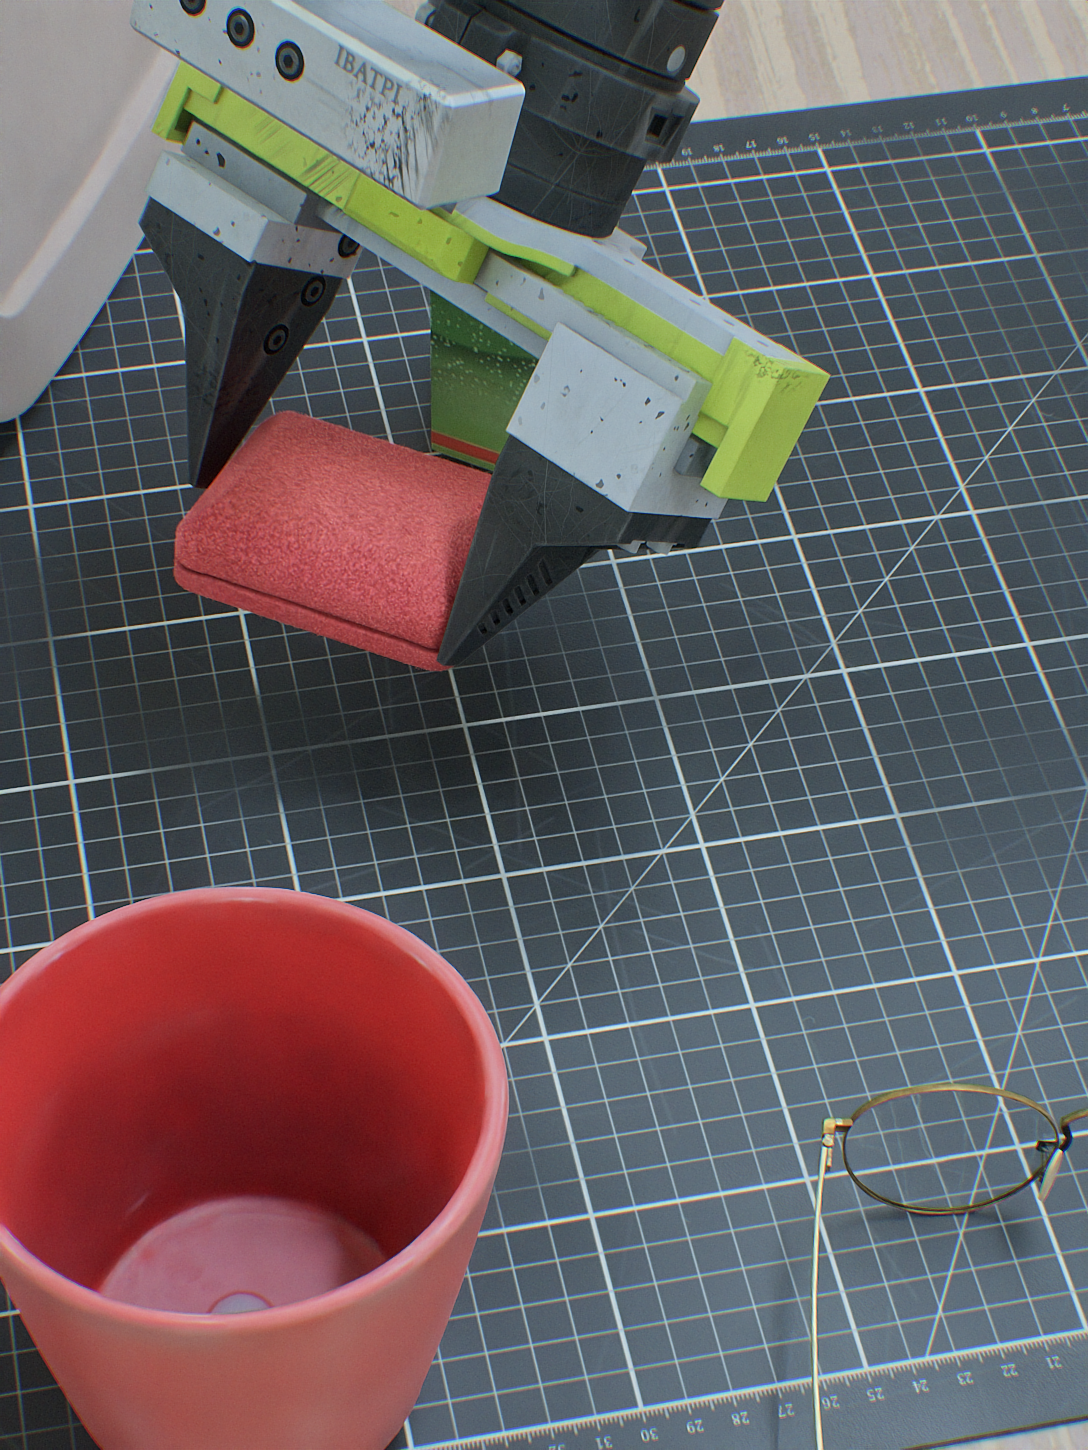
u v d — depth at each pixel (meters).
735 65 1.008
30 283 0.880
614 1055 0.752
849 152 0.977
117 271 0.927
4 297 0.873
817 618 0.846
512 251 0.715
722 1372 0.696
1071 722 0.823
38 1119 0.660
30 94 0.873
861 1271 0.714
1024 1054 0.754
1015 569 0.860
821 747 0.816
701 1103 0.743
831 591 0.853
